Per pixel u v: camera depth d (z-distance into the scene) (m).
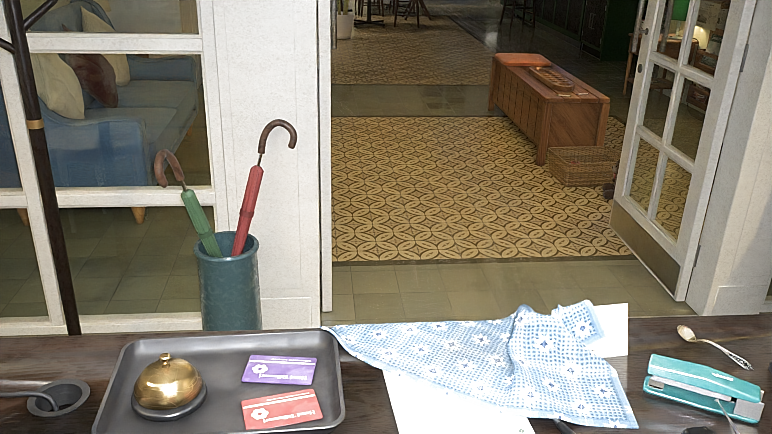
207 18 2.138
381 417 0.773
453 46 8.468
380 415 0.776
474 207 3.768
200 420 0.758
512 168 4.374
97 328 2.552
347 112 5.514
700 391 0.800
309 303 2.539
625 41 7.757
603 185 4.017
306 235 2.431
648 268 3.115
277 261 2.457
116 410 0.766
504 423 0.760
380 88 6.309
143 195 2.359
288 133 2.267
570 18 8.713
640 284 3.013
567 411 0.783
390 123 5.253
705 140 2.632
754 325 0.971
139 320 2.573
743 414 0.781
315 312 2.565
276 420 0.757
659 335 0.941
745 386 0.783
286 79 2.193
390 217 3.614
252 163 2.298
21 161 2.267
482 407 0.783
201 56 2.198
